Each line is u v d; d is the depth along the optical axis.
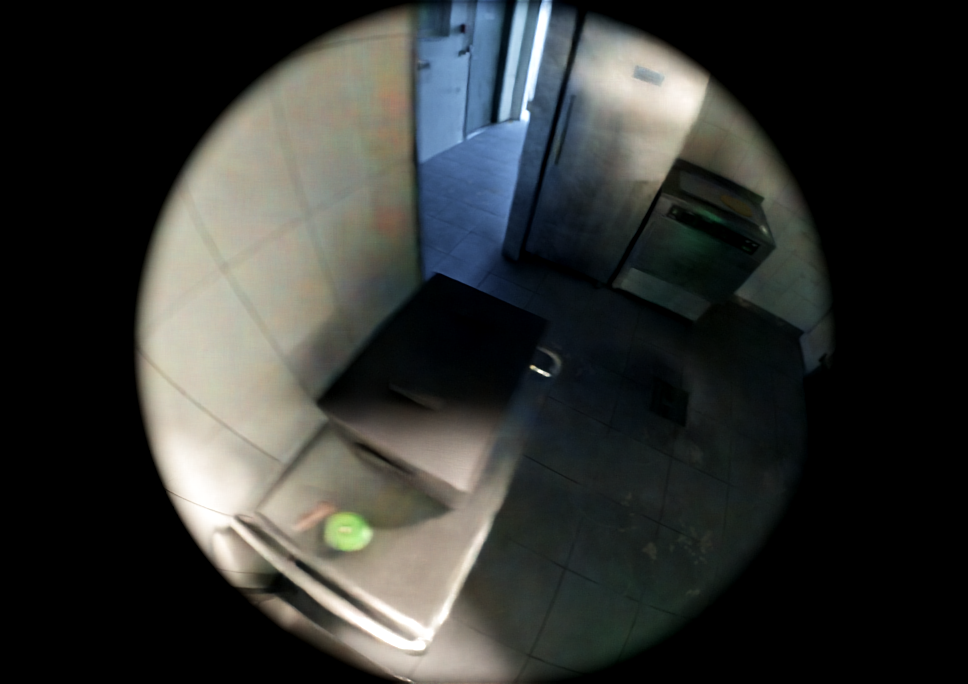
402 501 0.744
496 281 2.452
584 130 1.697
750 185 2.024
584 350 2.138
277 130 0.457
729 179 2.080
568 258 2.372
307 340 0.776
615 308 2.436
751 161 1.907
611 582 1.317
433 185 3.261
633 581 1.324
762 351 2.379
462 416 0.616
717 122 1.856
